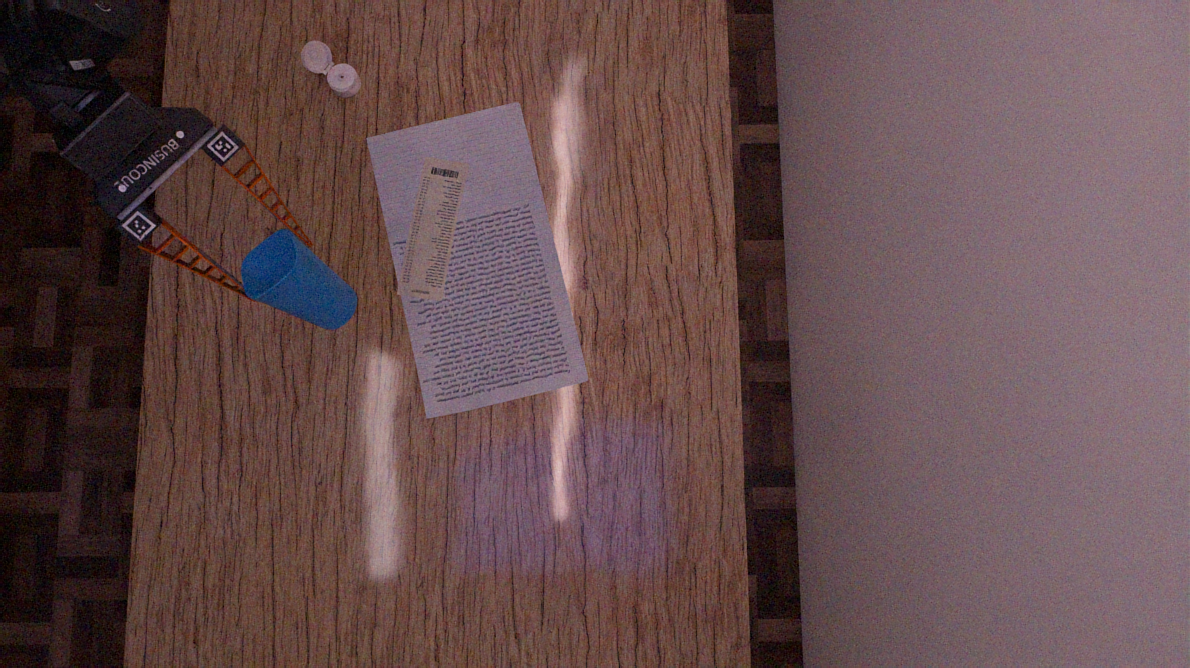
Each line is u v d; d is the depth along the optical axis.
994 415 0.459
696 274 0.929
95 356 0.922
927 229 0.546
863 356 0.674
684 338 0.918
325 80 0.966
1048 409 0.405
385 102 0.962
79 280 0.935
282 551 0.888
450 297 0.927
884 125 0.622
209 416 0.910
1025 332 0.426
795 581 0.880
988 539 0.467
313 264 0.703
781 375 0.912
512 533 0.889
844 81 0.715
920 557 0.562
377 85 0.965
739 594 0.878
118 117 0.543
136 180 0.621
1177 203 0.316
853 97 0.692
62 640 0.877
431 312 0.924
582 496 0.894
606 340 0.919
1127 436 0.346
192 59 0.972
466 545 0.887
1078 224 0.379
